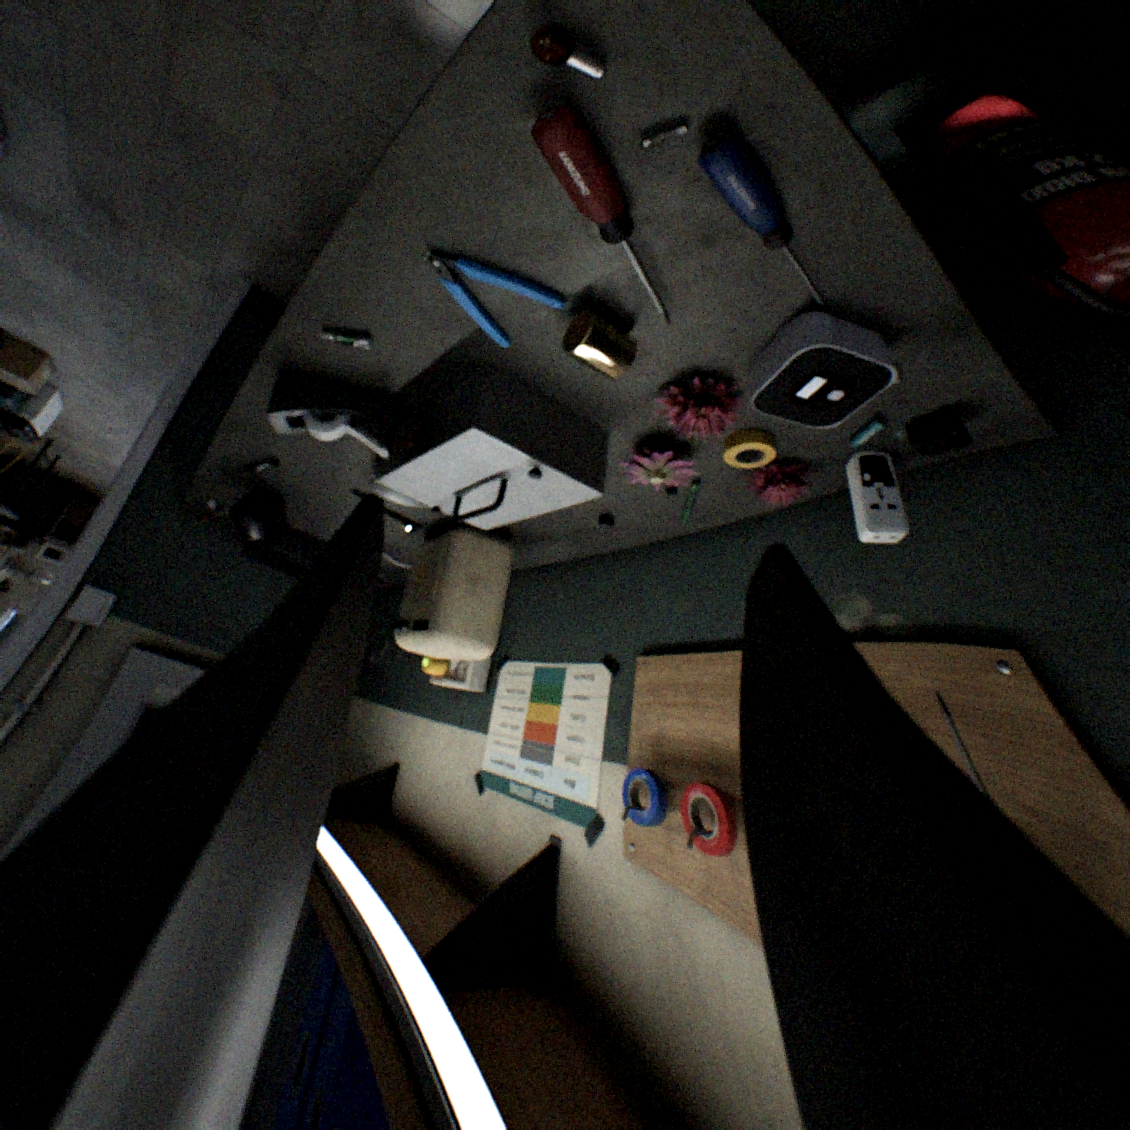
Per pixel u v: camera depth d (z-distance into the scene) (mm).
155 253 1856
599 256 398
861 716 51
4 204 1802
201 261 1839
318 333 548
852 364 373
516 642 963
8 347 2750
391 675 1258
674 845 516
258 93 1256
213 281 1919
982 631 421
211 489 1137
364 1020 472
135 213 1699
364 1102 489
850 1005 52
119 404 3222
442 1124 386
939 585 459
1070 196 437
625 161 331
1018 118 525
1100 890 342
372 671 1349
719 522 728
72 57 1240
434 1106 395
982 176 476
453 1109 386
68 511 6185
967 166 491
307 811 60
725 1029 446
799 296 383
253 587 1434
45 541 5888
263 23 1101
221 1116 53
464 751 889
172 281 1975
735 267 377
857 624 501
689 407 494
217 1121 52
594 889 570
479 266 424
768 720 66
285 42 1134
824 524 600
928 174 670
